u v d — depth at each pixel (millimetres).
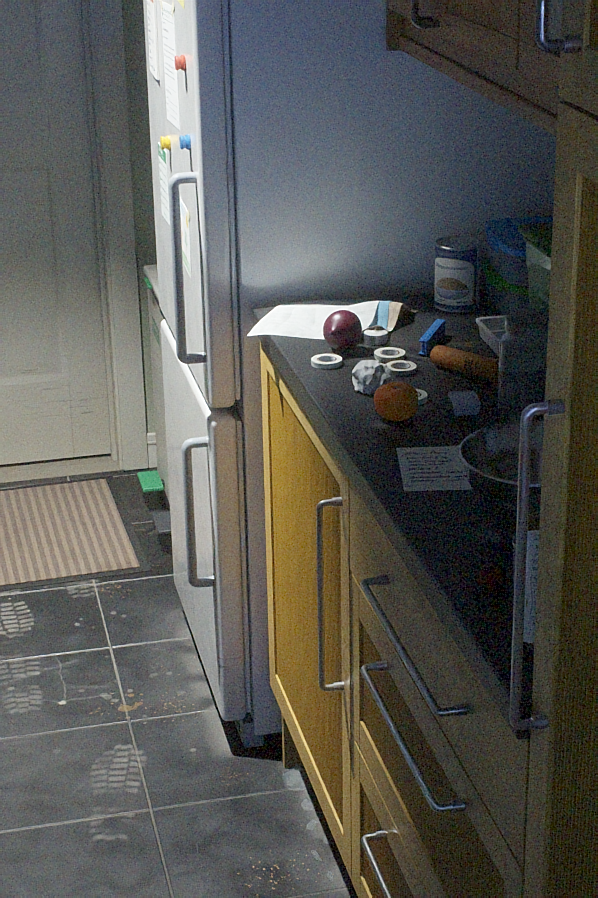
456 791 1877
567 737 1509
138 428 4373
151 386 4353
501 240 2639
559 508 1454
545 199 2856
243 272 2782
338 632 2429
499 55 2072
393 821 2199
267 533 2900
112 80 4013
